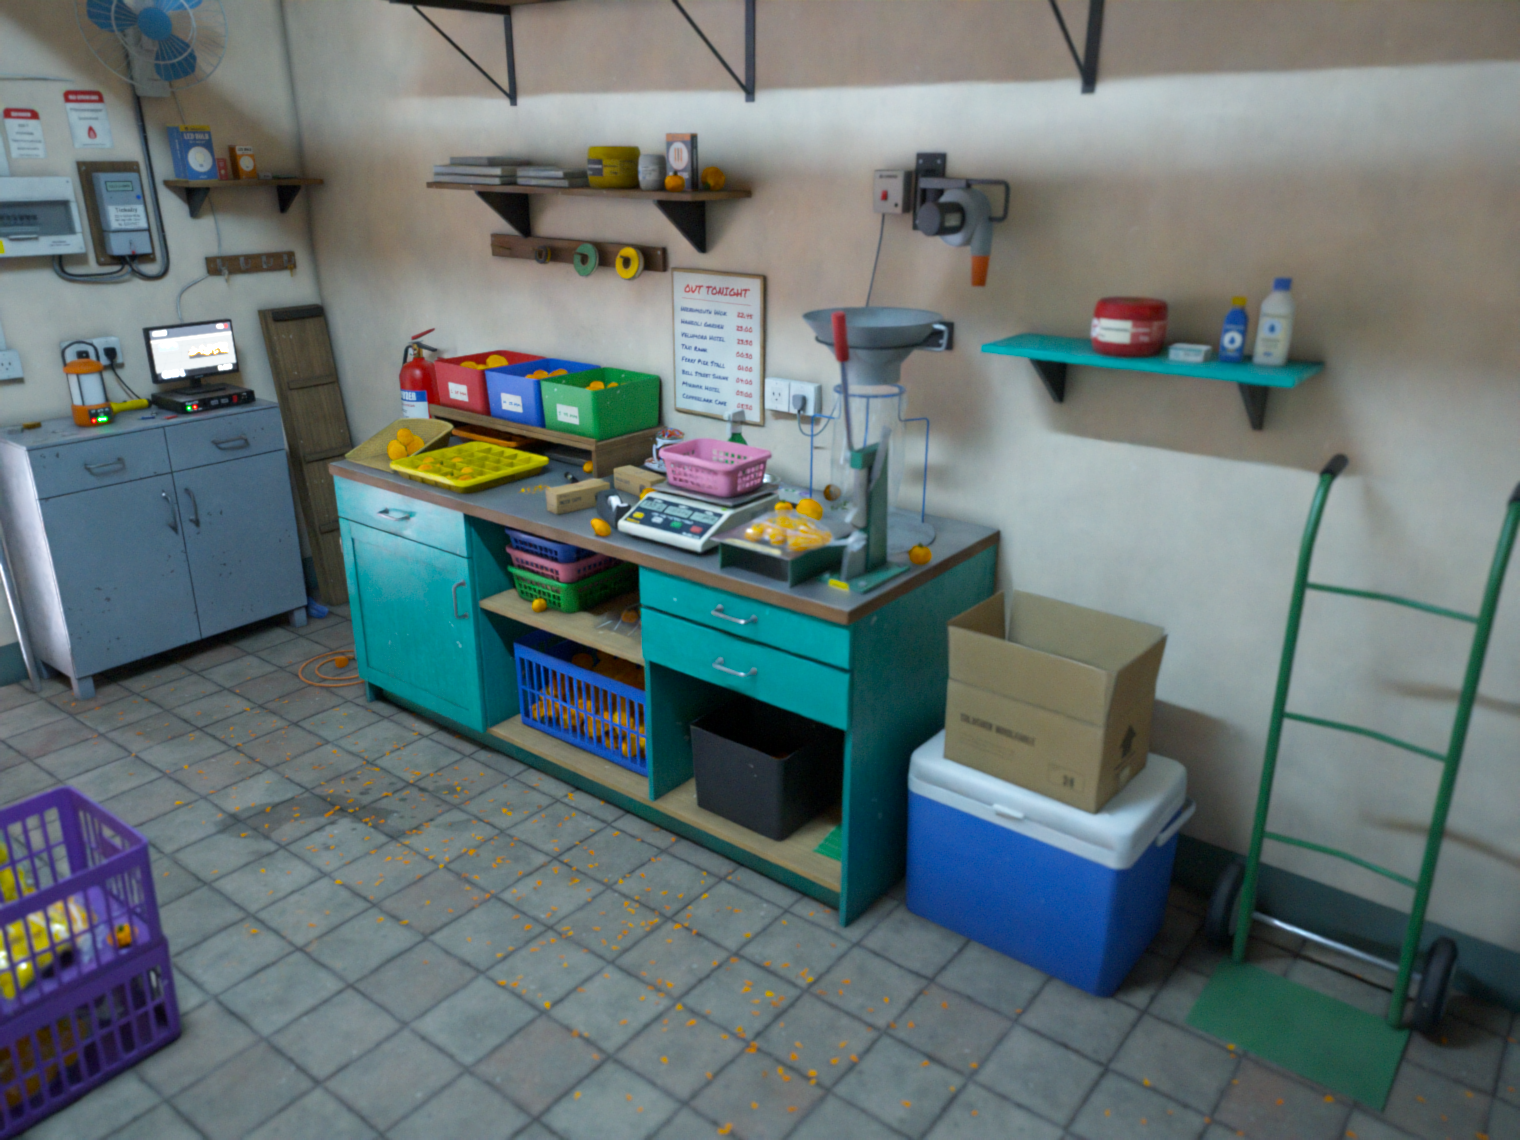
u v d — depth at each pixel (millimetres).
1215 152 2423
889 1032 2440
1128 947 2563
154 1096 2292
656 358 3548
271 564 4275
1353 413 2395
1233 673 2696
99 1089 2311
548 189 3287
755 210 3174
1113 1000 2535
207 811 3236
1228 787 2779
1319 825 2670
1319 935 2739
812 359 3189
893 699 2701
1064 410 2776
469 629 3350
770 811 2877
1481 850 2475
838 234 3031
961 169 2774
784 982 2581
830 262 3069
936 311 2915
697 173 3105
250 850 3060
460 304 4052
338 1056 2382
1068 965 2565
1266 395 2477
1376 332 2331
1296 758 2660
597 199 3522
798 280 3148
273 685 3972
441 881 2929
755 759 2853
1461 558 2347
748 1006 2510
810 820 2992
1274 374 2281
